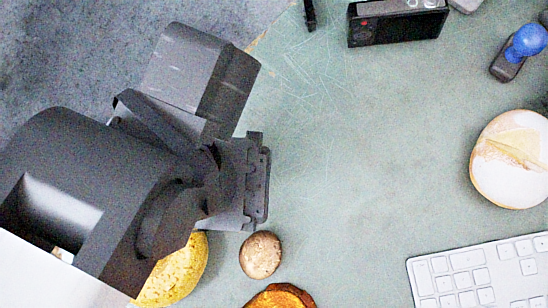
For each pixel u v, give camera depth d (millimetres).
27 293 161
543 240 438
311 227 469
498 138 421
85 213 176
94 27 1393
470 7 474
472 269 444
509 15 484
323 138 482
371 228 463
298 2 509
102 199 177
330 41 498
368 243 461
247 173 361
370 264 457
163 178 188
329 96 488
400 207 463
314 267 462
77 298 163
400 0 434
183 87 238
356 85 488
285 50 501
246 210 361
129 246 181
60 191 178
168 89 239
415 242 457
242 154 357
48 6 1421
